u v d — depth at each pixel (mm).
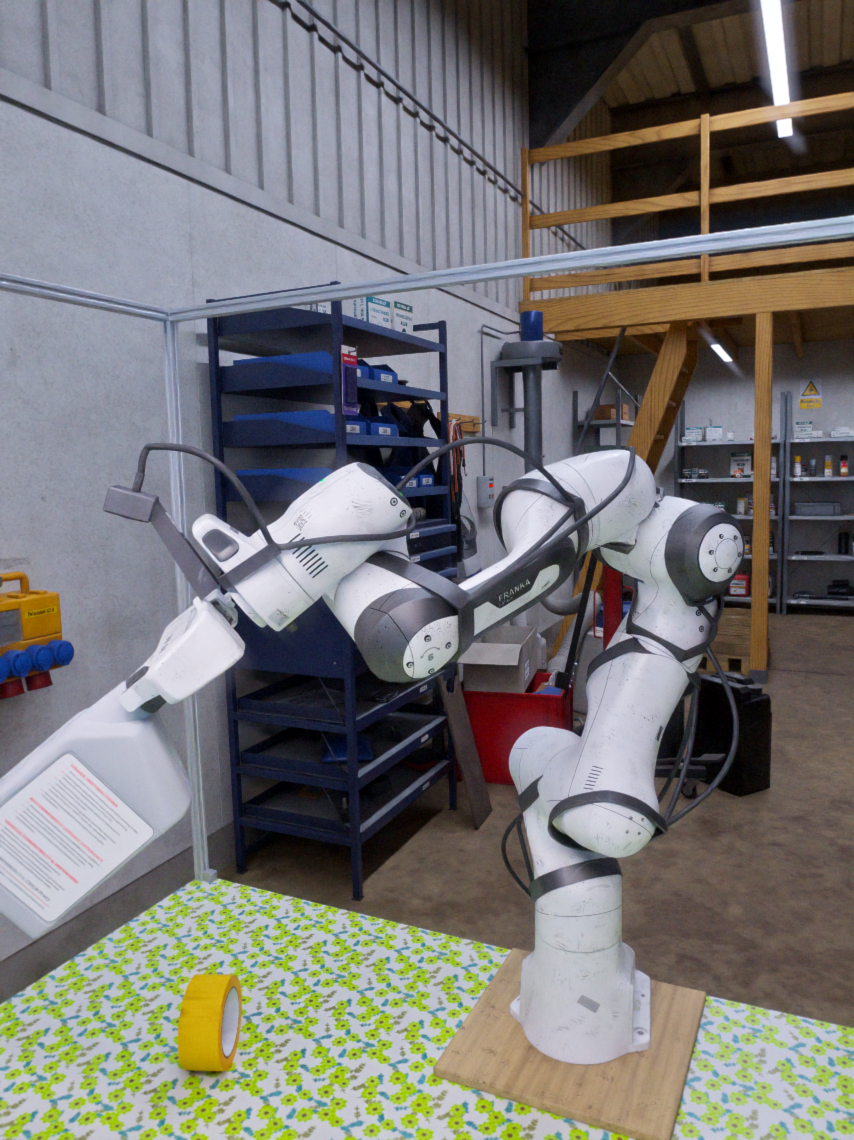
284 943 1326
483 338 5297
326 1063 1050
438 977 1227
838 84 7438
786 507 7807
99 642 2517
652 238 10501
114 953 1305
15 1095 999
